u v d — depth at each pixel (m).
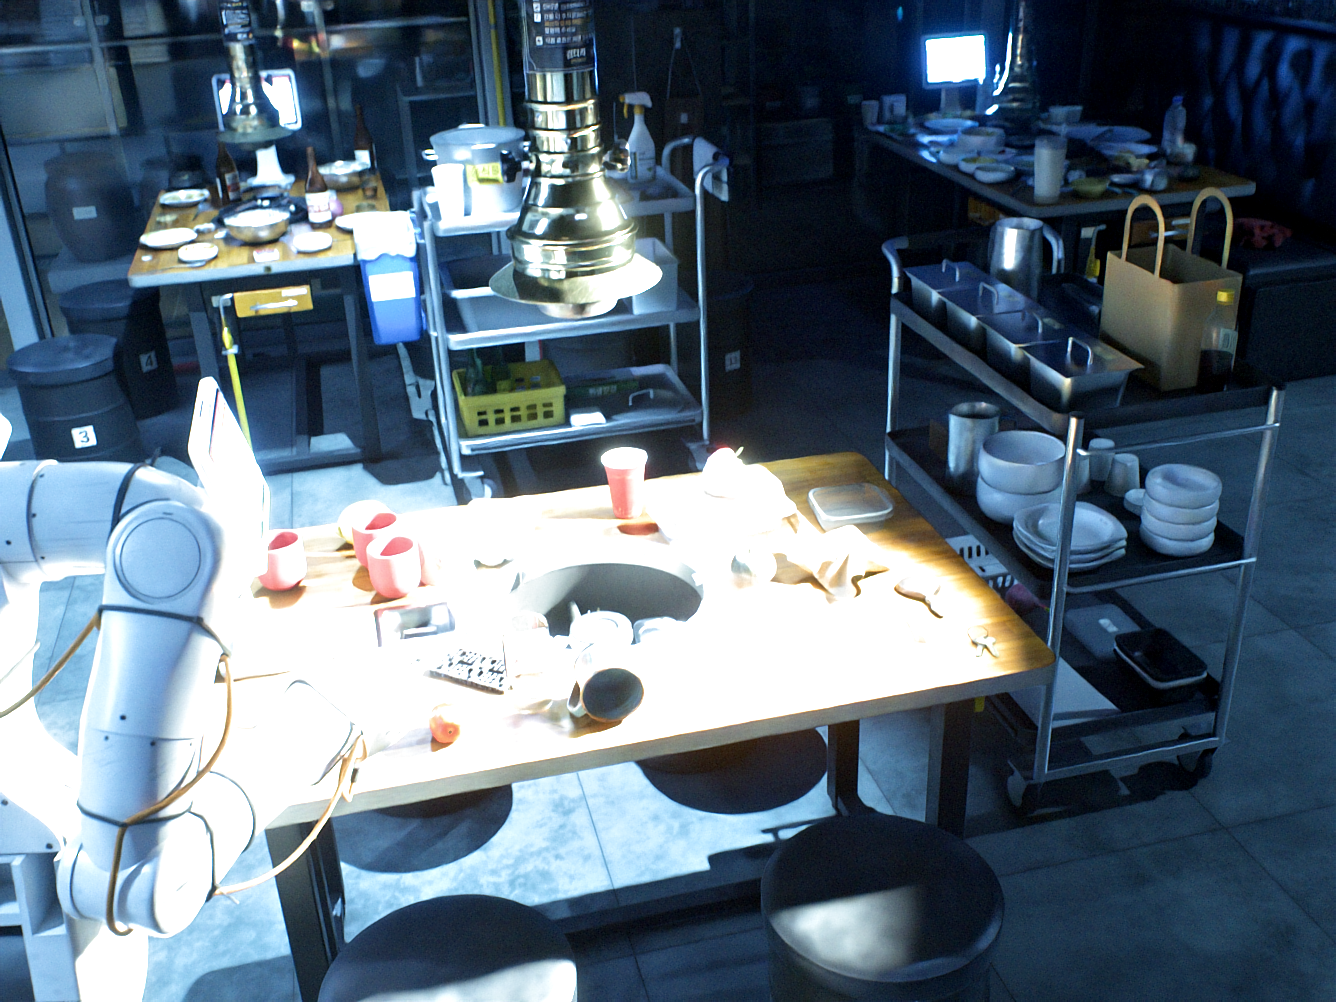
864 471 2.529
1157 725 2.977
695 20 4.471
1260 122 5.101
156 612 1.070
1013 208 4.348
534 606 2.306
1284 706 3.020
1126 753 2.656
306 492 4.260
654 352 4.938
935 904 1.884
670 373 4.489
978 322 2.636
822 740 2.979
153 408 4.891
